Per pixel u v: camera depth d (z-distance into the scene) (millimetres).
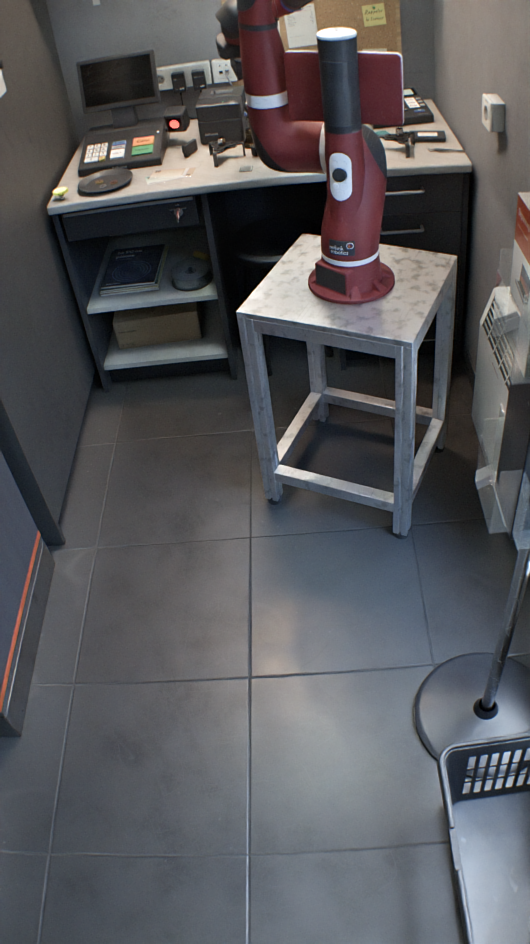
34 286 2091
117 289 2505
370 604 1946
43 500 2073
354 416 2461
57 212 2170
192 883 1485
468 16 1870
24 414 1966
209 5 2286
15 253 1951
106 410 2631
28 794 1663
